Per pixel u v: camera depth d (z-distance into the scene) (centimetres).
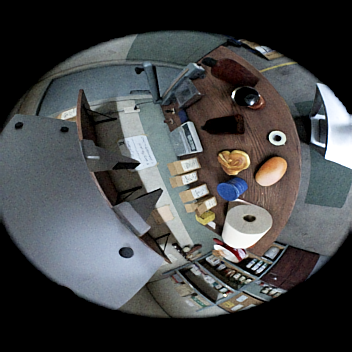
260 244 39.0
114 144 60.3
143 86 61.1
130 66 44.3
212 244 124.4
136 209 6.1
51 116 28.8
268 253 78.5
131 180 68.5
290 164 21.9
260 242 39.0
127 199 68.0
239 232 28.1
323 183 38.9
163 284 75.6
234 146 38.6
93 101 43.8
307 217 54.6
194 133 51.1
